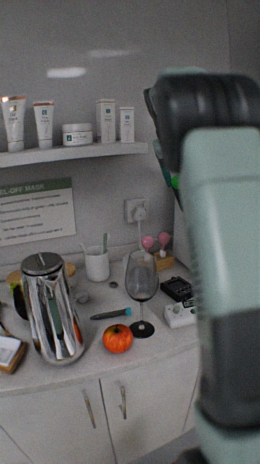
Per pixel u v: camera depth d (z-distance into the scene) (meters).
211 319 0.172
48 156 0.666
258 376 0.150
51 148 0.720
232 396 0.148
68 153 0.684
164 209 1.091
